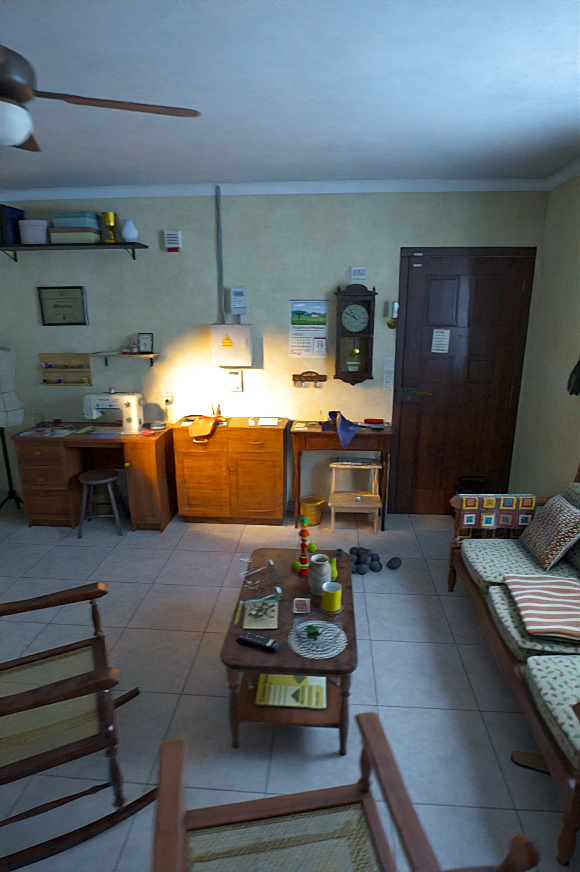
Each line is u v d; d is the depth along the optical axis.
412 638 2.615
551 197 3.382
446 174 3.275
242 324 3.752
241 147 2.700
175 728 2.060
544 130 2.409
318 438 3.672
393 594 3.012
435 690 2.261
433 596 2.988
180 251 3.726
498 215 3.492
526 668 1.908
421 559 3.419
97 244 3.507
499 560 2.611
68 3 1.366
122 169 3.132
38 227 3.541
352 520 4.034
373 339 3.681
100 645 1.964
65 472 3.746
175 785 1.144
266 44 1.604
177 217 3.663
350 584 2.307
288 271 3.705
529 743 1.979
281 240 3.650
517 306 3.634
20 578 3.185
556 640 1.991
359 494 4.046
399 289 3.671
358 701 2.201
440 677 2.340
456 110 2.166
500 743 1.981
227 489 3.835
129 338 3.933
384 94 2.001
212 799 1.760
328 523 3.981
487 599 2.400
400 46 1.616
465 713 2.130
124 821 1.681
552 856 1.563
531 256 3.541
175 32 1.527
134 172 3.208
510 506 2.830
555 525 2.536
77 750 1.503
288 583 2.317
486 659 2.455
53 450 3.701
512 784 1.808
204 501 3.879
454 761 1.905
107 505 4.110
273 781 1.828
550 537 2.524
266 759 1.918
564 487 3.139
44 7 1.382
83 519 3.723
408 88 1.942
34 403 4.143
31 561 3.396
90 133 2.450
